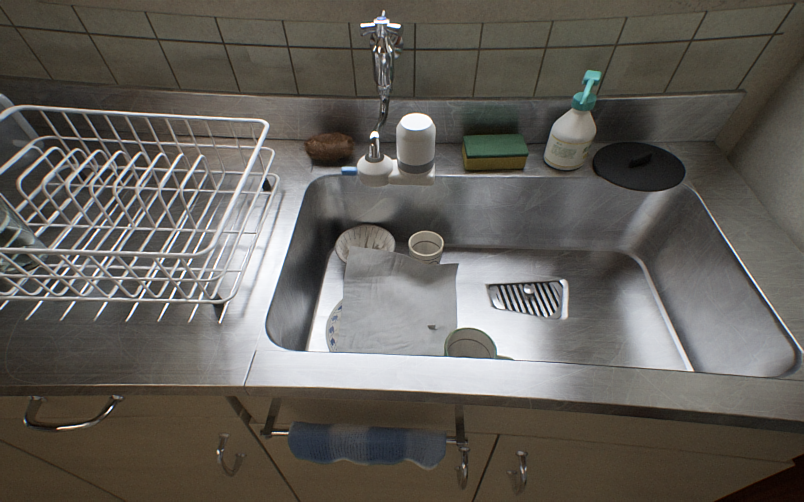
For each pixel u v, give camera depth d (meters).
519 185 0.811
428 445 0.584
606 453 0.716
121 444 0.794
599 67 0.768
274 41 0.761
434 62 0.770
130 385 0.544
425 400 0.544
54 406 0.672
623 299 0.836
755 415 0.512
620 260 0.898
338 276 0.882
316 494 1.018
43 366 0.564
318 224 0.855
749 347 0.633
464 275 0.880
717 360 0.689
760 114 0.826
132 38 0.779
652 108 0.806
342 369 0.548
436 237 0.850
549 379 0.537
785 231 0.760
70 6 0.753
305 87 0.817
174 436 0.762
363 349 0.761
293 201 0.764
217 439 0.769
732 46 0.743
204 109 0.851
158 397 0.643
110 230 0.686
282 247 0.691
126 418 0.704
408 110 0.825
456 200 0.844
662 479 0.780
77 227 0.697
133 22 0.760
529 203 0.841
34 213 0.711
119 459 0.856
